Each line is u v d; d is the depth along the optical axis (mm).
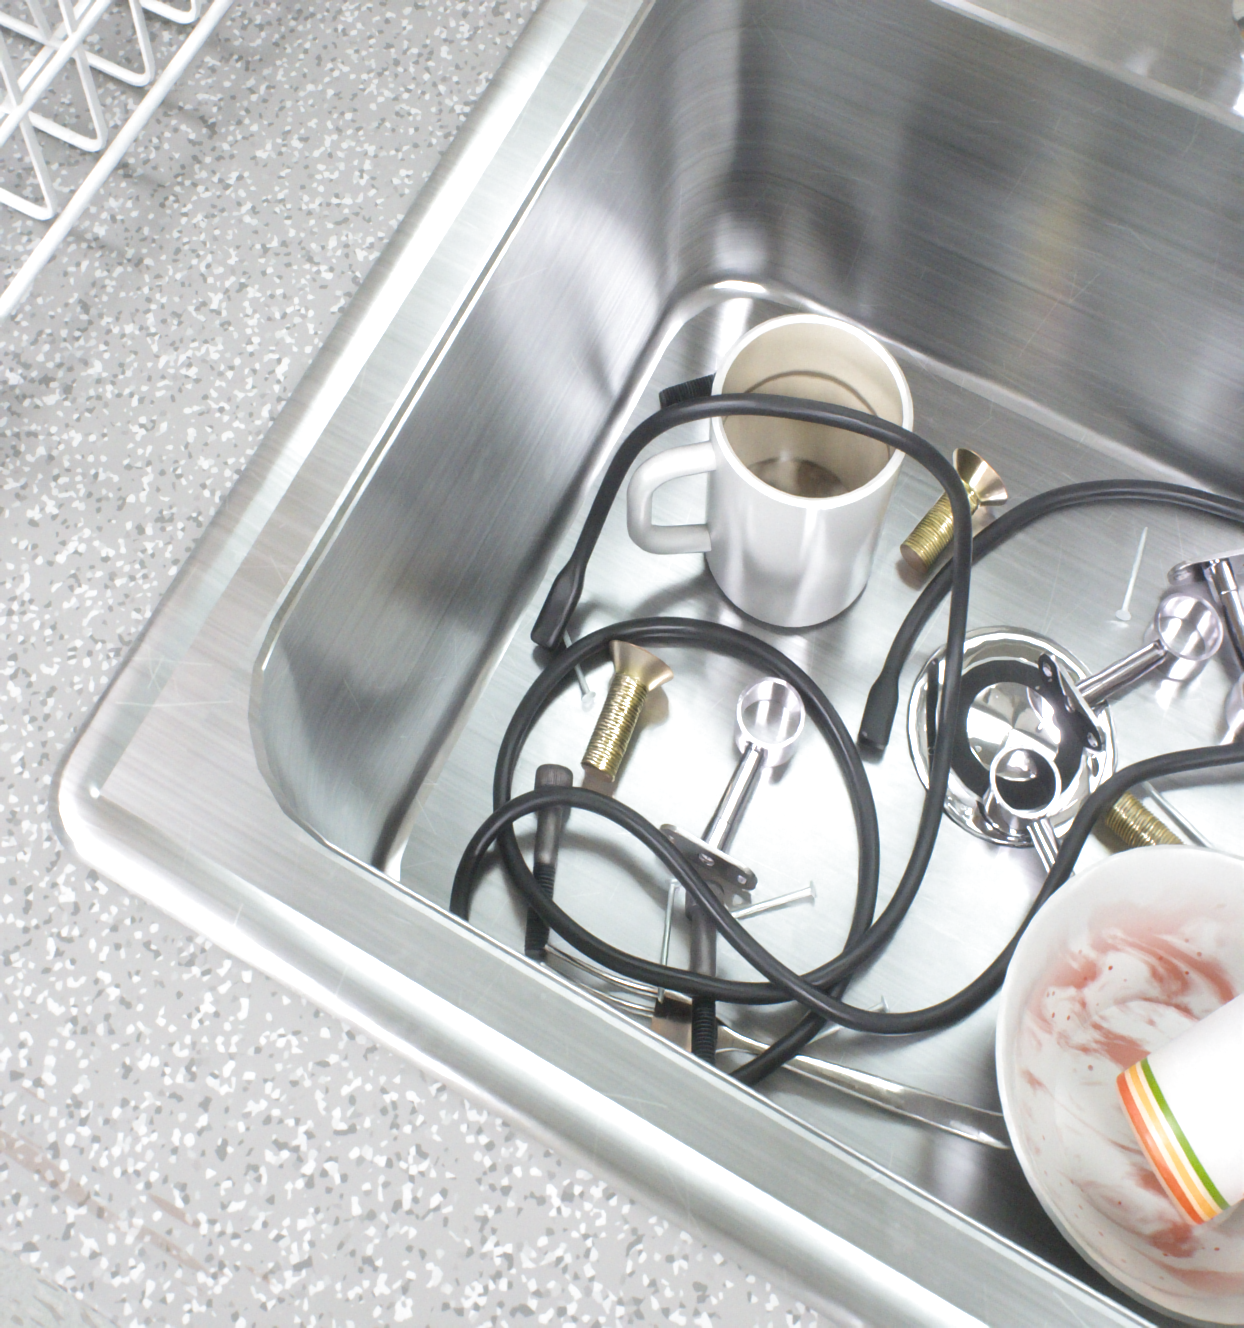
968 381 762
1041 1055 616
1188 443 727
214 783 493
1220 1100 561
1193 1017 635
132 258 577
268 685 518
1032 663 704
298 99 608
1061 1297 434
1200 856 599
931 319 751
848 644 707
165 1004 468
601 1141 449
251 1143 452
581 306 667
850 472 721
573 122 602
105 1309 434
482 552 658
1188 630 711
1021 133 654
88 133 601
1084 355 720
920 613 704
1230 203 629
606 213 658
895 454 634
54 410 551
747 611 706
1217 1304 553
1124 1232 597
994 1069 632
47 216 552
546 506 710
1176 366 699
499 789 670
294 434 543
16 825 490
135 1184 447
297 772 548
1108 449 748
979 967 649
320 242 581
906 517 733
